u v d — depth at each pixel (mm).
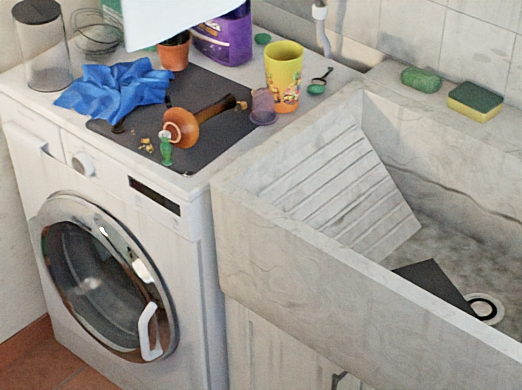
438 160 2019
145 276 2092
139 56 2211
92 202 2160
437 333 1608
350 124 2060
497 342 1539
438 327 1598
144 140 1976
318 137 2009
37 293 2653
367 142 2074
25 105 2117
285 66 1960
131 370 2483
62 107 2063
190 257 1982
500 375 1559
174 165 1920
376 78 2085
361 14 2132
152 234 2038
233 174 1853
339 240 1984
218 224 1883
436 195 2074
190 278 2028
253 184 1902
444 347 1616
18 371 2668
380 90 2053
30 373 2663
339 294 1736
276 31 2350
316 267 1738
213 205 1860
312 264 1742
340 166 2024
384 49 2139
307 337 1889
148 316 2099
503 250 2027
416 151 2048
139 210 2023
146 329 2110
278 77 1981
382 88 2058
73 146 2056
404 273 1987
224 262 1946
